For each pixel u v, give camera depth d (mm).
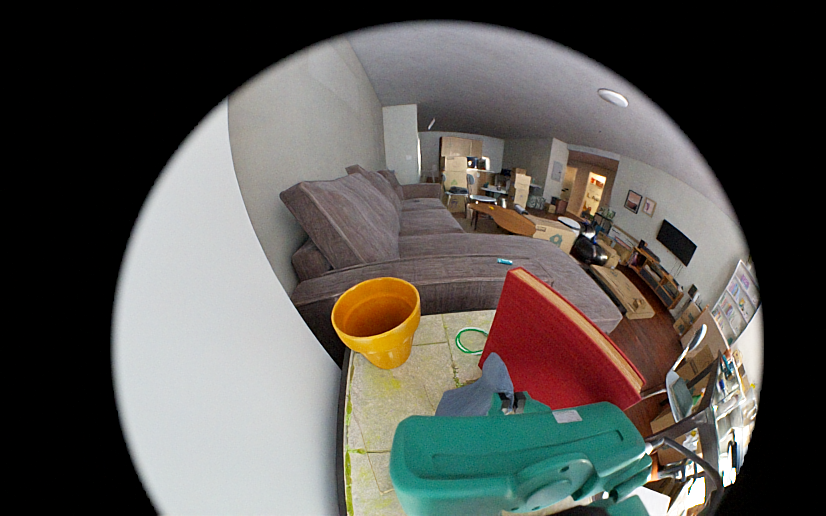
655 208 1173
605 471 64
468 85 790
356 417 294
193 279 57
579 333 140
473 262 527
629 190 1565
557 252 1054
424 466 90
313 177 511
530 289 172
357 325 328
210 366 83
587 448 87
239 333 127
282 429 176
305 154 381
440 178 2573
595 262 1955
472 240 1039
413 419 131
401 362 343
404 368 353
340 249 478
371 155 1473
